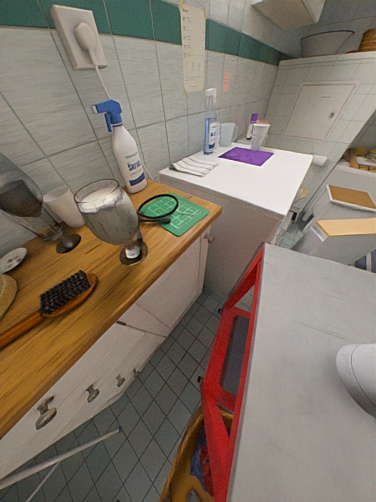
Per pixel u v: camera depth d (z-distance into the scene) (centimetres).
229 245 57.7
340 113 92.9
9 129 25.1
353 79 80.2
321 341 20.9
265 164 55.7
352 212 101.8
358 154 120.6
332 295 25.3
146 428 62.7
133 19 30.1
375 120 114.8
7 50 20.4
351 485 12.3
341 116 93.6
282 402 17.1
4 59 20.6
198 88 55.1
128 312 31.4
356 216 102.0
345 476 12.7
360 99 83.3
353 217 103.6
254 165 55.6
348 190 108.8
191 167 56.7
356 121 90.4
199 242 47.6
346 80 82.1
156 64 39.3
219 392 55.5
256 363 20.1
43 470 54.4
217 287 94.5
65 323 21.6
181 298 64.0
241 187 44.5
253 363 20.1
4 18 18.6
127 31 30.6
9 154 26.7
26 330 20.6
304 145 118.4
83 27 22.6
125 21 29.3
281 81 102.0
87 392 34.3
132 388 73.1
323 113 98.0
